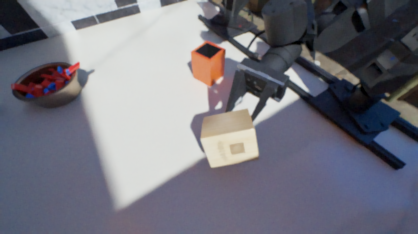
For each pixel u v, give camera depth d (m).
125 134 0.481
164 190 0.395
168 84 0.595
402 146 0.456
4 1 0.629
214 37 0.767
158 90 0.579
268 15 0.274
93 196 0.388
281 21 0.272
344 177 0.410
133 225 0.355
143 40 0.756
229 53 0.698
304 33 0.289
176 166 0.427
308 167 0.424
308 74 0.622
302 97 0.549
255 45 0.730
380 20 0.268
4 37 0.693
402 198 0.383
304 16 0.267
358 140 0.461
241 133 0.291
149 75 0.623
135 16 0.885
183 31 0.798
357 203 0.377
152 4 0.909
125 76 0.620
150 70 0.639
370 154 0.443
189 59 0.676
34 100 0.473
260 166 0.426
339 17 0.277
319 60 1.903
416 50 0.322
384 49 2.017
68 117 0.516
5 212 0.370
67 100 0.537
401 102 1.548
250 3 2.560
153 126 0.496
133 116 0.517
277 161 0.434
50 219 0.362
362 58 1.920
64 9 0.733
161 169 0.423
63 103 0.535
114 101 0.552
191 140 0.469
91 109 0.533
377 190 0.393
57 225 0.356
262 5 2.551
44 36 0.758
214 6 0.949
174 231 0.349
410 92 1.467
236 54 0.694
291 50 0.320
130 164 0.431
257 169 0.422
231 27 0.760
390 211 0.368
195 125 0.497
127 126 0.496
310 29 0.282
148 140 0.470
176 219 0.361
